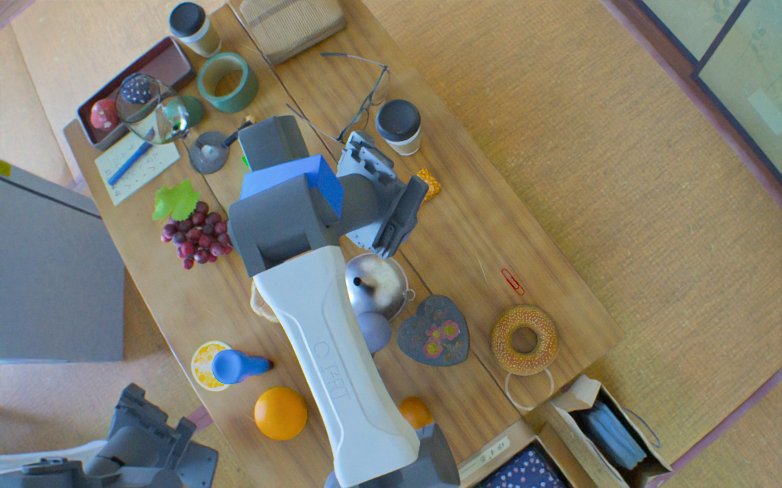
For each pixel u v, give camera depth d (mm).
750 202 1609
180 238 818
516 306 843
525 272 877
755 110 1511
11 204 1134
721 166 1632
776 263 1572
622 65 1703
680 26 1623
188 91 952
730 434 1480
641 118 1667
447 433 831
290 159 482
